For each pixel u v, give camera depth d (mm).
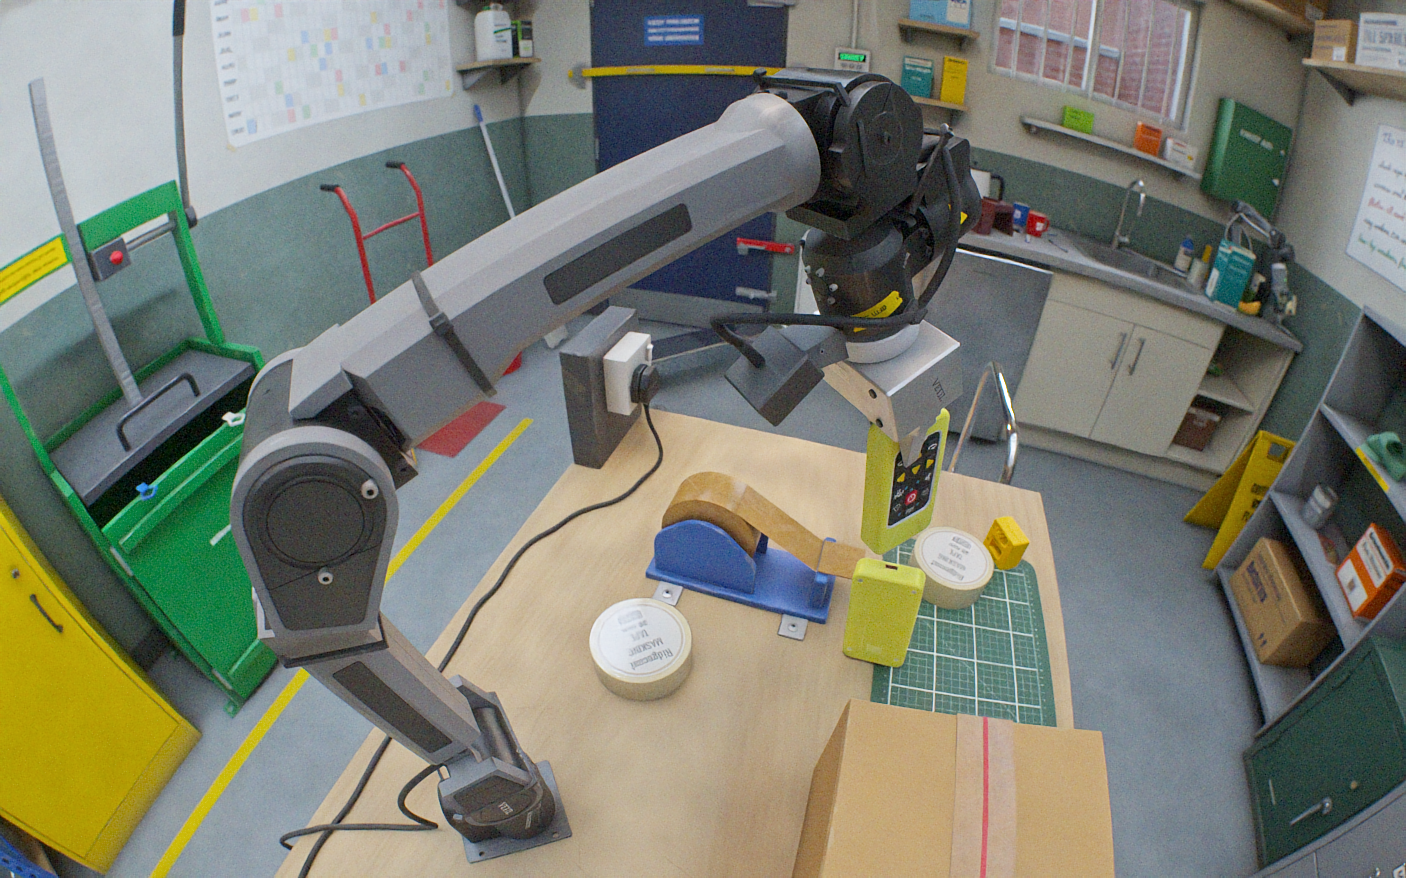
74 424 969
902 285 287
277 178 1483
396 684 248
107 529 828
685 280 2999
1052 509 2005
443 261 196
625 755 494
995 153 2069
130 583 908
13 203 630
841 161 213
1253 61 1247
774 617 626
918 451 396
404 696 254
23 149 599
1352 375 992
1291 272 1506
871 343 310
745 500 604
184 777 1045
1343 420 1016
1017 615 610
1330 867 473
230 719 1226
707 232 211
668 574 660
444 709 286
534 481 2120
